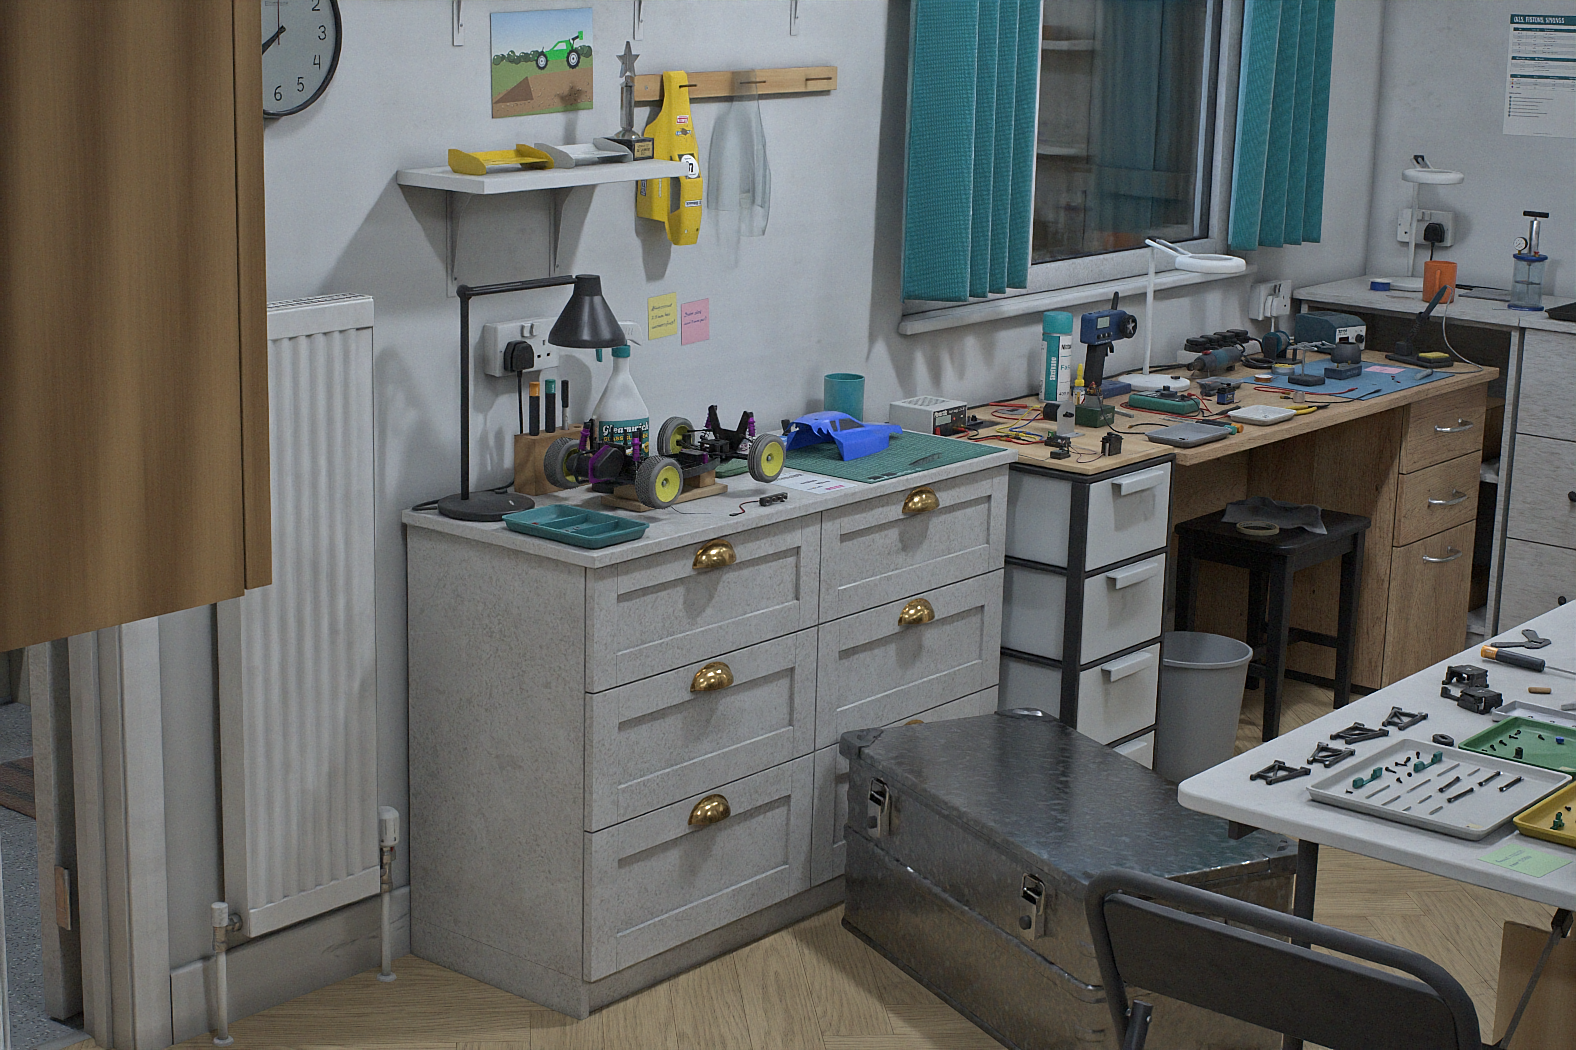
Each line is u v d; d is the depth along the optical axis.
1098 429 5.234
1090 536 4.823
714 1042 4.088
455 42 4.153
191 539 1.356
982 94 5.052
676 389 4.720
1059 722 4.612
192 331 1.334
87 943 4.008
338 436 3.982
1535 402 6.104
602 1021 4.156
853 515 4.467
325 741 4.066
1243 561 5.627
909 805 4.324
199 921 4.044
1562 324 6.018
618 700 4.065
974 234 5.118
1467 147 6.555
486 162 4.085
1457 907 4.731
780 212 4.867
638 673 4.092
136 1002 3.963
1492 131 6.506
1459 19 6.513
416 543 4.220
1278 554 5.545
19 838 4.890
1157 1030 3.948
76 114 1.257
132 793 3.888
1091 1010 3.888
